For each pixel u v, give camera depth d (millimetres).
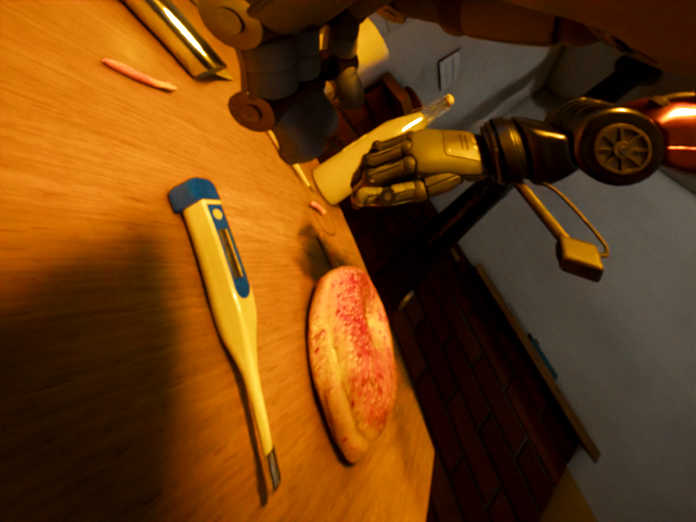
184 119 223
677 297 1487
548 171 243
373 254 1583
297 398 175
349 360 192
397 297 1003
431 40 908
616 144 230
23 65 148
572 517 1190
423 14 97
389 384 207
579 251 212
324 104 92
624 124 230
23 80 143
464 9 85
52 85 152
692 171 244
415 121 493
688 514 1199
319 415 187
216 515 117
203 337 139
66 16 195
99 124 158
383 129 473
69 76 164
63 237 116
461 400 1299
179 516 108
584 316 1445
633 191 1747
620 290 1496
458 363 1349
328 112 92
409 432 306
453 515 1177
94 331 109
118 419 104
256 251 204
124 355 112
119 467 100
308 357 201
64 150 135
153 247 141
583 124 234
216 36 62
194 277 150
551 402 1291
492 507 1181
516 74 1652
